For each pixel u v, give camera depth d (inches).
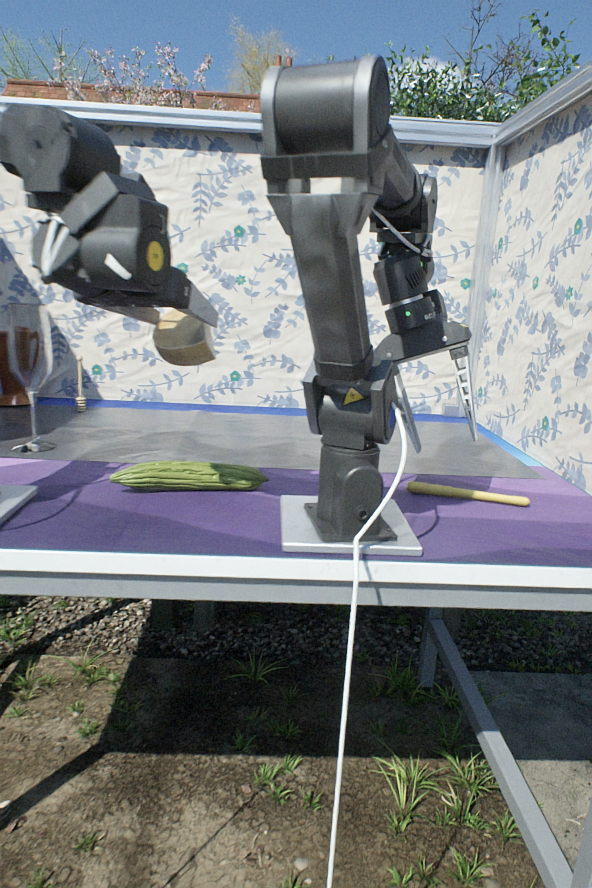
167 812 43.01
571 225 34.68
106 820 41.98
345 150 16.70
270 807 43.74
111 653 61.07
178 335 26.61
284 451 36.75
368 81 15.11
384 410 22.11
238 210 46.69
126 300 22.18
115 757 47.53
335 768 47.75
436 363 50.38
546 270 37.62
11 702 53.23
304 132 16.37
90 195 17.91
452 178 46.58
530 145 40.78
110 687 55.77
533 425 38.55
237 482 28.63
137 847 40.26
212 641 64.19
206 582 22.65
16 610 68.13
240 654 62.27
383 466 34.62
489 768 48.65
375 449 23.76
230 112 43.80
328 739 51.04
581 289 33.26
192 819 42.41
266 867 39.08
